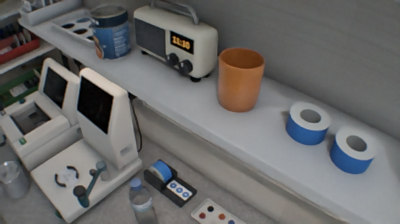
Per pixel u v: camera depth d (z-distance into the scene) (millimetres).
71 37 756
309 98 563
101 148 939
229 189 939
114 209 874
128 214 863
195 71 562
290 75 581
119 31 623
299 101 554
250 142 464
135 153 960
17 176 838
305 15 492
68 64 1284
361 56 458
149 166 1020
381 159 435
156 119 1023
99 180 899
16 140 917
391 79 437
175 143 1018
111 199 902
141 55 679
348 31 452
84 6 981
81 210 827
